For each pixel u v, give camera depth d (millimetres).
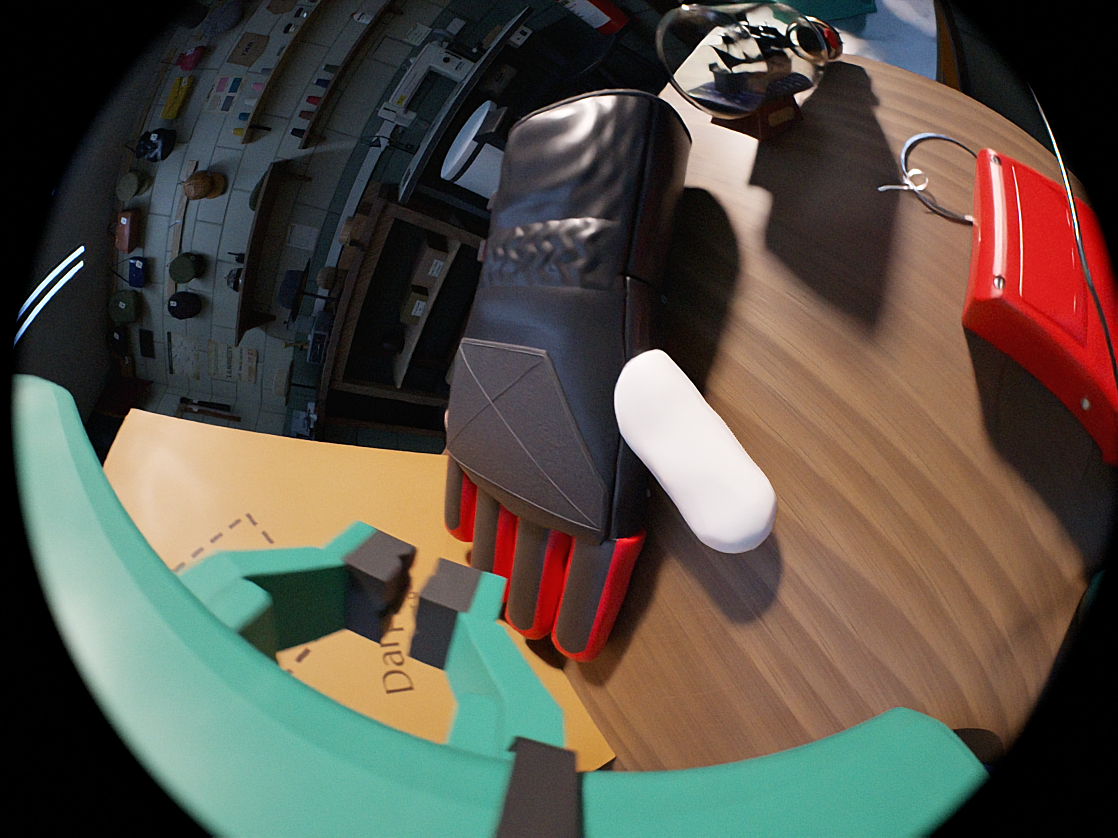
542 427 137
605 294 124
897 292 83
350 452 233
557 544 155
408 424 2736
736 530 95
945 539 60
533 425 140
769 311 125
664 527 148
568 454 132
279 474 176
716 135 148
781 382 119
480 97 1363
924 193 67
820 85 94
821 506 100
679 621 132
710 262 148
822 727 68
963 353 63
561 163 122
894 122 69
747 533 93
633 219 122
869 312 93
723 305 142
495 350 151
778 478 114
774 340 122
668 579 141
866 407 92
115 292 650
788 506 109
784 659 93
